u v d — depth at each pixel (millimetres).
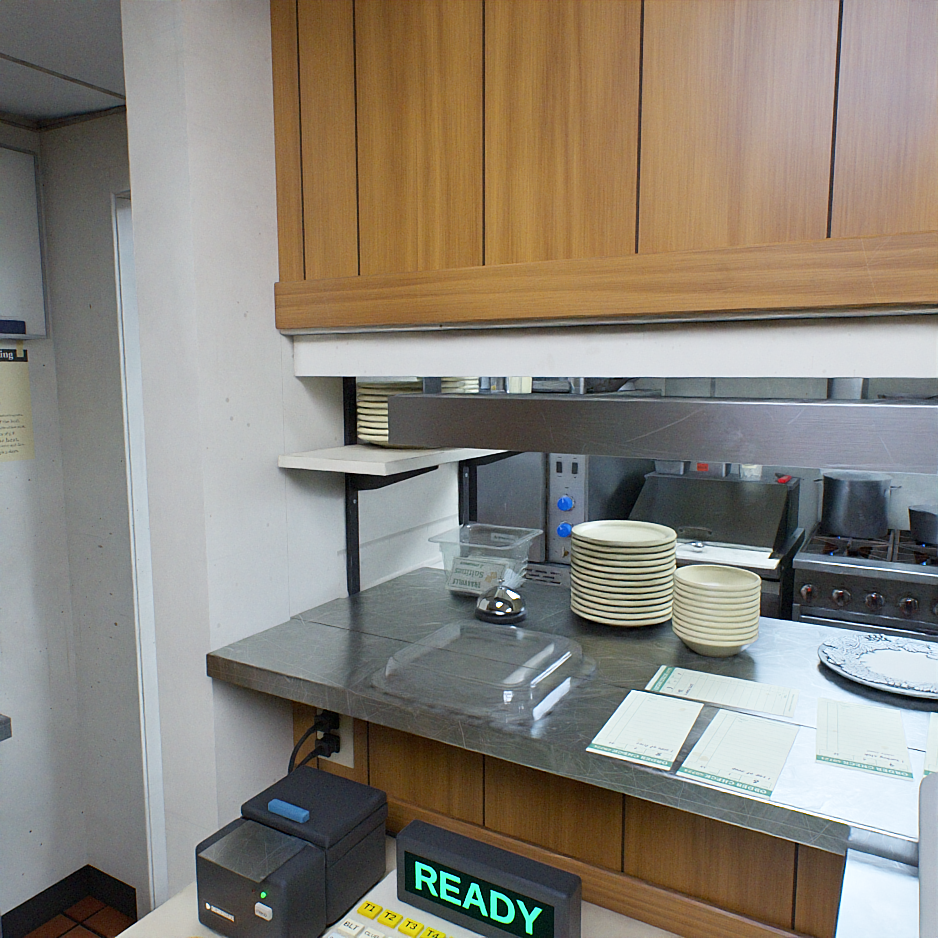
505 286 966
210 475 1077
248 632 1158
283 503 1207
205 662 1105
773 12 796
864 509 3102
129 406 2033
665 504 3371
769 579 2969
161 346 1081
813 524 3640
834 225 788
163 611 1140
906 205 755
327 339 1164
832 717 872
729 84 824
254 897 893
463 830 1088
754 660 1044
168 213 1045
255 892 891
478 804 1087
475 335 1036
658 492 3456
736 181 830
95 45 1526
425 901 888
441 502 1615
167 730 1165
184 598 1113
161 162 1042
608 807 986
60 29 1454
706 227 851
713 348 883
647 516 3332
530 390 3173
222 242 1072
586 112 905
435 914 884
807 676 989
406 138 1031
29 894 2197
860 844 669
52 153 2075
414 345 1087
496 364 1025
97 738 2258
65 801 2276
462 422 962
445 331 1059
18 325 2041
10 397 2067
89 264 2047
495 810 1074
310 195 1122
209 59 1035
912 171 750
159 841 2200
